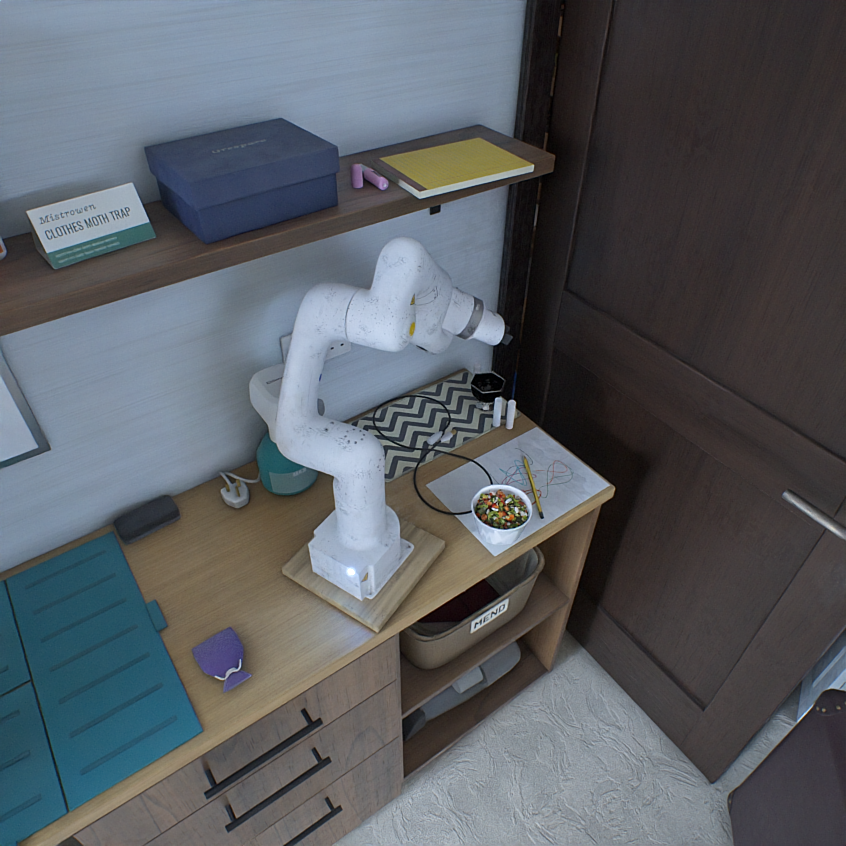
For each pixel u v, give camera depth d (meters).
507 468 1.307
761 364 1.097
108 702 0.942
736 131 0.981
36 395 0.984
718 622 1.421
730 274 1.082
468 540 1.172
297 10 0.898
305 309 0.929
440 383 1.509
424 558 1.120
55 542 1.151
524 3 1.104
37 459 1.043
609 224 1.259
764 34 0.895
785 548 1.197
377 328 0.895
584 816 1.599
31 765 0.874
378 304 0.895
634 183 1.174
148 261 0.791
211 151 0.843
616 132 1.164
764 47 0.902
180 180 0.787
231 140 0.875
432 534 1.182
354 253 1.188
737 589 1.337
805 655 1.236
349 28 0.954
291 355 0.942
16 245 0.824
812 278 0.970
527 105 1.199
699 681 1.552
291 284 1.145
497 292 1.483
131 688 0.958
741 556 1.294
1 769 0.869
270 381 1.084
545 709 1.802
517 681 1.751
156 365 1.076
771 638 1.293
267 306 1.141
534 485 1.263
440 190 0.944
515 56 1.154
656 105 1.077
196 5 0.823
